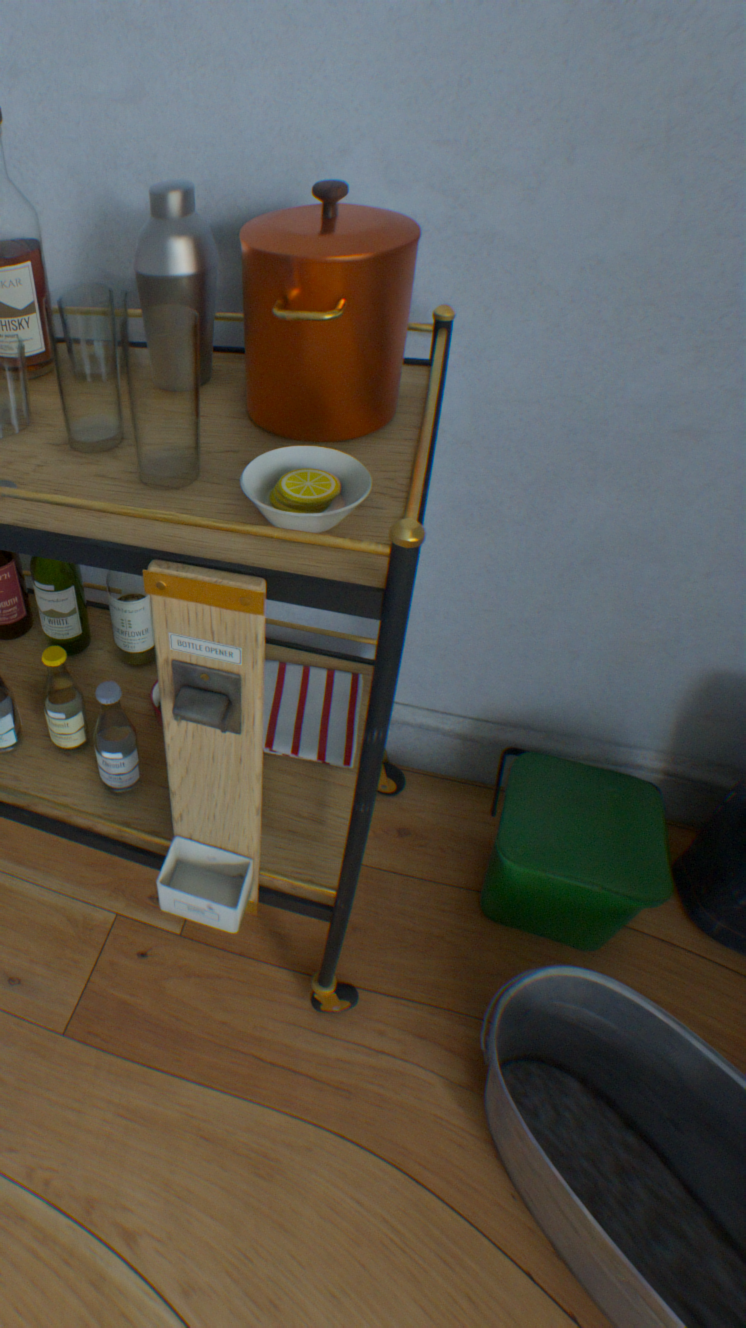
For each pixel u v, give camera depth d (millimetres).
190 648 650
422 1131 867
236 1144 878
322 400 705
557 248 771
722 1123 784
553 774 1019
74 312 975
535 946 1012
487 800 1221
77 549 660
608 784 987
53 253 1028
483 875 1118
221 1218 829
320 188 654
